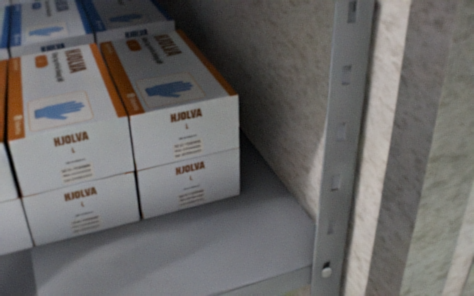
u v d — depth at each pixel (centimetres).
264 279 50.5
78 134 50.3
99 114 51.8
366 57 41.7
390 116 42.2
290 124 61.5
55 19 78.8
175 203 58.6
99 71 60.9
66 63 63.4
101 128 51.0
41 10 83.3
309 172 59.1
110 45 68.2
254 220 57.6
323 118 53.4
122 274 50.9
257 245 54.1
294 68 57.6
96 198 54.4
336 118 43.6
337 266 53.0
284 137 64.0
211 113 54.7
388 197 42.9
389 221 43.4
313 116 55.5
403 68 37.7
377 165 45.4
